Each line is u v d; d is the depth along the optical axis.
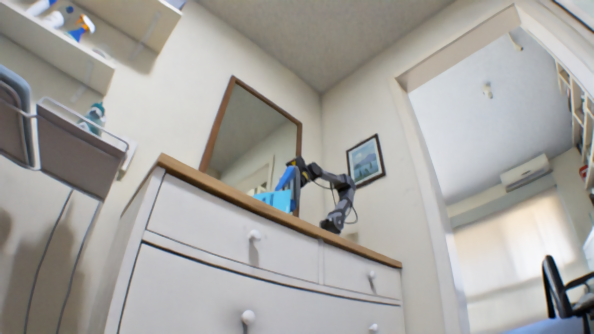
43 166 0.535
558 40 0.807
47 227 0.606
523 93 2.616
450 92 2.987
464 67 2.732
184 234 0.506
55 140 0.447
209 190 0.596
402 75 1.593
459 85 2.891
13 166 0.578
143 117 1.016
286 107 1.803
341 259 0.812
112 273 0.454
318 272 0.722
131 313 0.367
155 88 1.116
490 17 1.174
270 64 1.917
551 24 0.833
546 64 2.269
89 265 0.658
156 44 1.158
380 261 0.964
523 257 2.761
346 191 1.236
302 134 1.792
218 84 1.427
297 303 0.619
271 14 1.709
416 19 1.636
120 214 0.801
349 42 1.851
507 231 3.108
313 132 1.904
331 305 0.693
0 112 0.358
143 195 0.498
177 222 0.507
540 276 2.451
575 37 0.721
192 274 0.479
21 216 0.553
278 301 0.585
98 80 0.851
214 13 1.703
